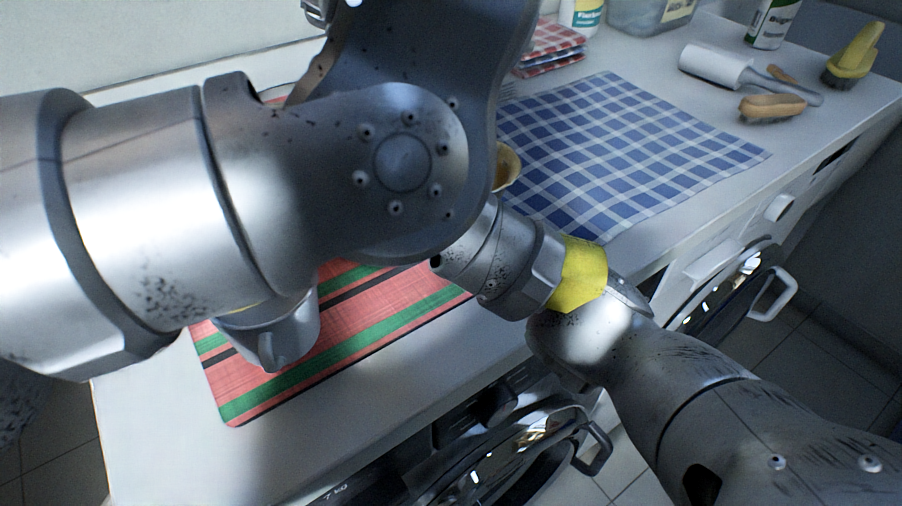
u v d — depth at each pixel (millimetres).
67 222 90
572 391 289
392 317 435
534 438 616
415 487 563
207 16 649
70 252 90
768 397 182
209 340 414
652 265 502
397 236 117
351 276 469
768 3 844
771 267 875
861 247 1361
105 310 96
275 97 726
